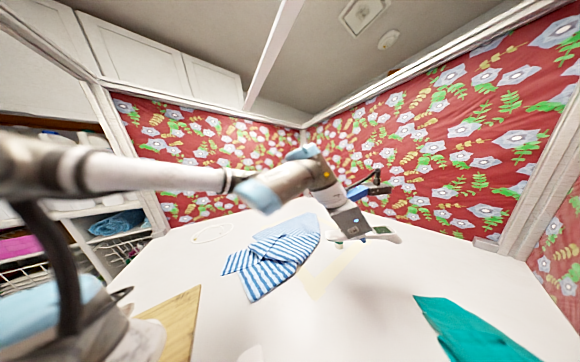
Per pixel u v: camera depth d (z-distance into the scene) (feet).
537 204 0.932
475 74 1.067
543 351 0.545
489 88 1.030
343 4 2.181
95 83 1.241
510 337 0.592
